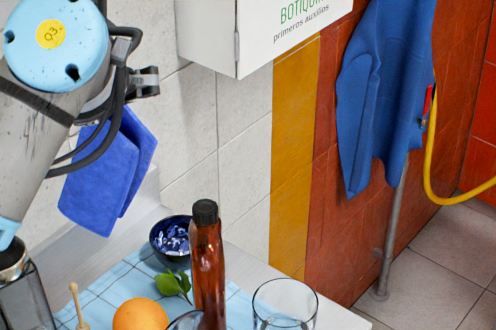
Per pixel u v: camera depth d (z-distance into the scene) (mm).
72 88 439
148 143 738
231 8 995
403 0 1536
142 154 767
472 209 2636
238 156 1397
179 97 1176
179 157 1249
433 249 2487
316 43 1443
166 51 1099
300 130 1547
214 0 1007
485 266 2430
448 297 2331
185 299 1087
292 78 1430
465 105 2383
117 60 479
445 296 2334
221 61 1067
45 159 452
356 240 2091
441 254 2470
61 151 1014
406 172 2184
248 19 1013
